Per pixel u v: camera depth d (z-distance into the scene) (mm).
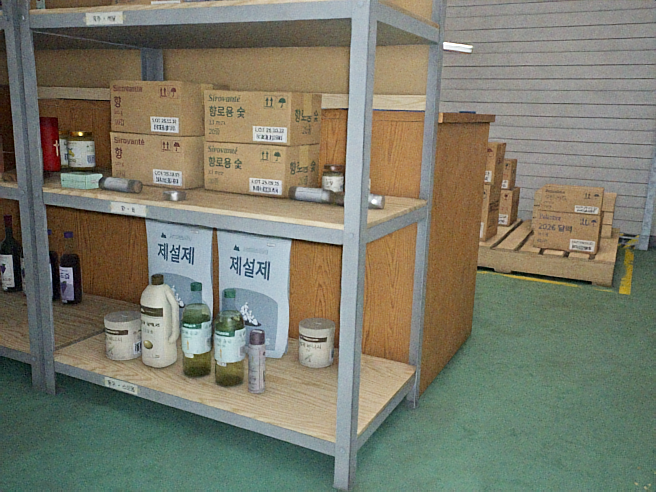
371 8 1194
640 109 4050
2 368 2007
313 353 1778
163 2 1711
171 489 1403
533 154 4385
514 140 4427
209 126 1717
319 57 1811
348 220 1289
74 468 1474
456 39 4519
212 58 1981
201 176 1819
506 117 4434
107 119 2247
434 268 1859
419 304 1788
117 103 1819
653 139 4037
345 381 1364
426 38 1511
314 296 1979
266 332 1839
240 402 1565
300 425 1461
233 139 1692
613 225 4213
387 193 1801
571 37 4177
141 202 1549
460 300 2214
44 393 1844
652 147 4047
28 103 1662
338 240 1312
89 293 2456
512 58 4357
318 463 1521
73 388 1880
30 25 1610
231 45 1847
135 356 1817
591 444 1658
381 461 1539
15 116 1694
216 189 1750
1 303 2271
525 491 1440
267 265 1813
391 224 1455
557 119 4284
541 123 4335
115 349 1791
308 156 1727
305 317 2010
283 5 1273
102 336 1979
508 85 4401
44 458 1512
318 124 1758
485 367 2132
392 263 1834
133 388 1680
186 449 1565
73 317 2145
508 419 1774
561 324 2604
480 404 1859
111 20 1485
